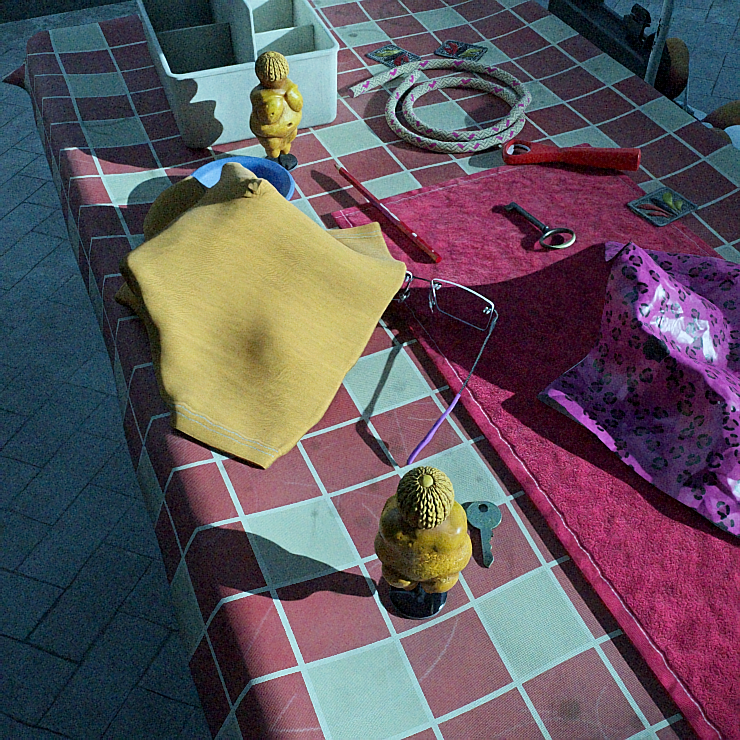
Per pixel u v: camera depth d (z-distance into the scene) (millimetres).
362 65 978
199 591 517
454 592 513
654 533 537
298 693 461
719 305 681
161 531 582
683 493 547
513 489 566
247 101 832
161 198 700
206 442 579
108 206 773
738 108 2111
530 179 809
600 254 730
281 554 525
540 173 816
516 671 479
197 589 520
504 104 915
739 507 538
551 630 496
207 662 504
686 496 546
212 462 571
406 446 591
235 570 510
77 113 891
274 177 782
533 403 613
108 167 824
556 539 539
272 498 556
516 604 508
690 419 576
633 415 601
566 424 599
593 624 499
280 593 504
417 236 737
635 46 1653
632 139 861
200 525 531
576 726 458
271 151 811
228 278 621
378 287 649
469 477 573
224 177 672
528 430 596
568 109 906
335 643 487
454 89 938
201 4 982
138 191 800
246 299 624
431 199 788
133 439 635
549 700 468
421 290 699
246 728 460
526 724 459
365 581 518
